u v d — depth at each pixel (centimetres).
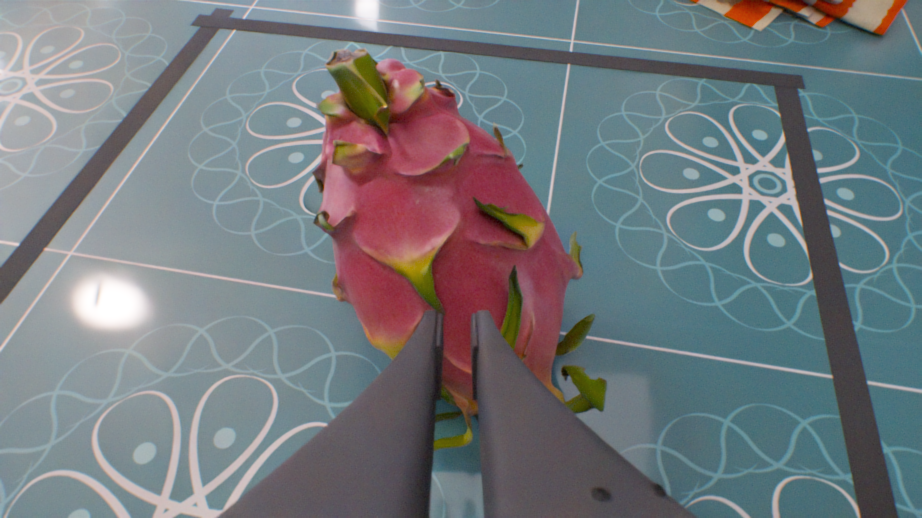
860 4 36.9
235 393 21.9
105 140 30.1
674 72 33.3
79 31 35.9
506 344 12.9
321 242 26.2
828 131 30.5
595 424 21.2
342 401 21.7
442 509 19.5
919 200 27.6
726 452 20.6
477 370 12.8
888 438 20.9
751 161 29.2
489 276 17.1
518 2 37.7
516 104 31.7
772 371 22.4
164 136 30.3
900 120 31.0
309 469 8.7
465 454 20.6
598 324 23.7
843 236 26.3
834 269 25.2
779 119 31.0
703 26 36.1
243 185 28.2
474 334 13.5
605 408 21.6
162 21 36.5
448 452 20.6
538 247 18.1
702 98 32.0
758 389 22.0
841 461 20.4
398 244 16.8
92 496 19.7
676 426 21.2
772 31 35.8
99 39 35.4
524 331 17.7
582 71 33.5
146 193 27.9
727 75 33.2
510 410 10.3
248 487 19.9
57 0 38.0
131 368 22.5
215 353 22.9
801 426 21.1
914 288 24.7
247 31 35.9
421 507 8.4
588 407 18.6
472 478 20.1
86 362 22.7
